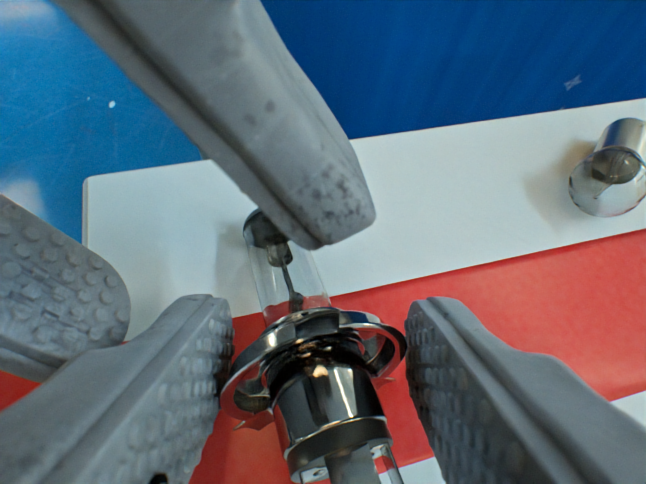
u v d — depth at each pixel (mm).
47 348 66
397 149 151
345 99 331
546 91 389
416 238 134
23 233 71
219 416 104
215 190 136
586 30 331
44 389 51
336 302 121
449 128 158
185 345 65
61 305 71
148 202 131
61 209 1029
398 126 379
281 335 78
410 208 139
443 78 338
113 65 1274
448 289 127
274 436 103
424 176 146
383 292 124
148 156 1128
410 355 94
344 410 75
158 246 124
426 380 78
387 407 109
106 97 1212
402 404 110
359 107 344
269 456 101
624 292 132
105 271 83
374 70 312
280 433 79
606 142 144
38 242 73
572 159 157
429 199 142
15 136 1118
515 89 375
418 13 277
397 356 95
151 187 134
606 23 330
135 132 1162
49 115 1162
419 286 126
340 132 62
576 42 341
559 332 123
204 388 74
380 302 123
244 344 113
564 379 55
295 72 54
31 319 66
